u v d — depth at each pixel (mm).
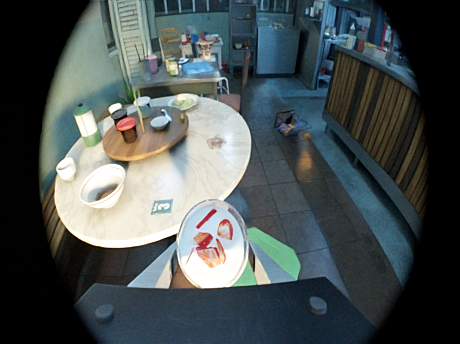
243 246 172
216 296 62
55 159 1050
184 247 160
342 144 2134
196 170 600
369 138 1512
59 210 470
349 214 1409
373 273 1063
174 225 452
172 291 63
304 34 3508
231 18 3306
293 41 3598
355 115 1666
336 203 1495
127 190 535
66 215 459
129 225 449
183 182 561
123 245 423
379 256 1140
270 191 1600
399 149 1200
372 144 1479
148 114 773
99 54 1607
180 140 731
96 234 425
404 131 1140
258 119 2580
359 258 1146
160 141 636
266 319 52
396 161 1235
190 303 58
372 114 1456
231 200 1529
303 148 2068
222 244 169
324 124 2487
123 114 664
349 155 1976
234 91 3395
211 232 171
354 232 1291
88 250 1178
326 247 1220
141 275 107
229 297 61
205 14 3568
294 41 3600
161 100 1041
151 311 53
